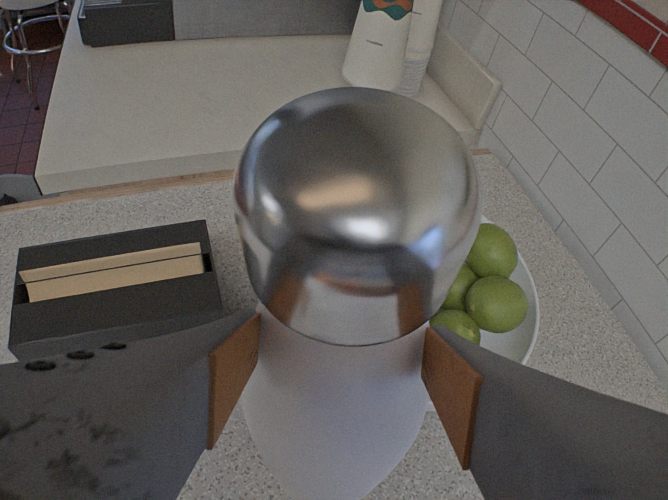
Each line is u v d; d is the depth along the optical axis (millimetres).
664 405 500
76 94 715
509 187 720
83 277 380
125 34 822
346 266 59
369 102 69
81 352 55
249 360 96
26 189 1569
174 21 838
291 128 66
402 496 402
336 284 61
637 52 499
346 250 59
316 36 962
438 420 455
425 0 709
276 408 113
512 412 55
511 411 55
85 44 820
